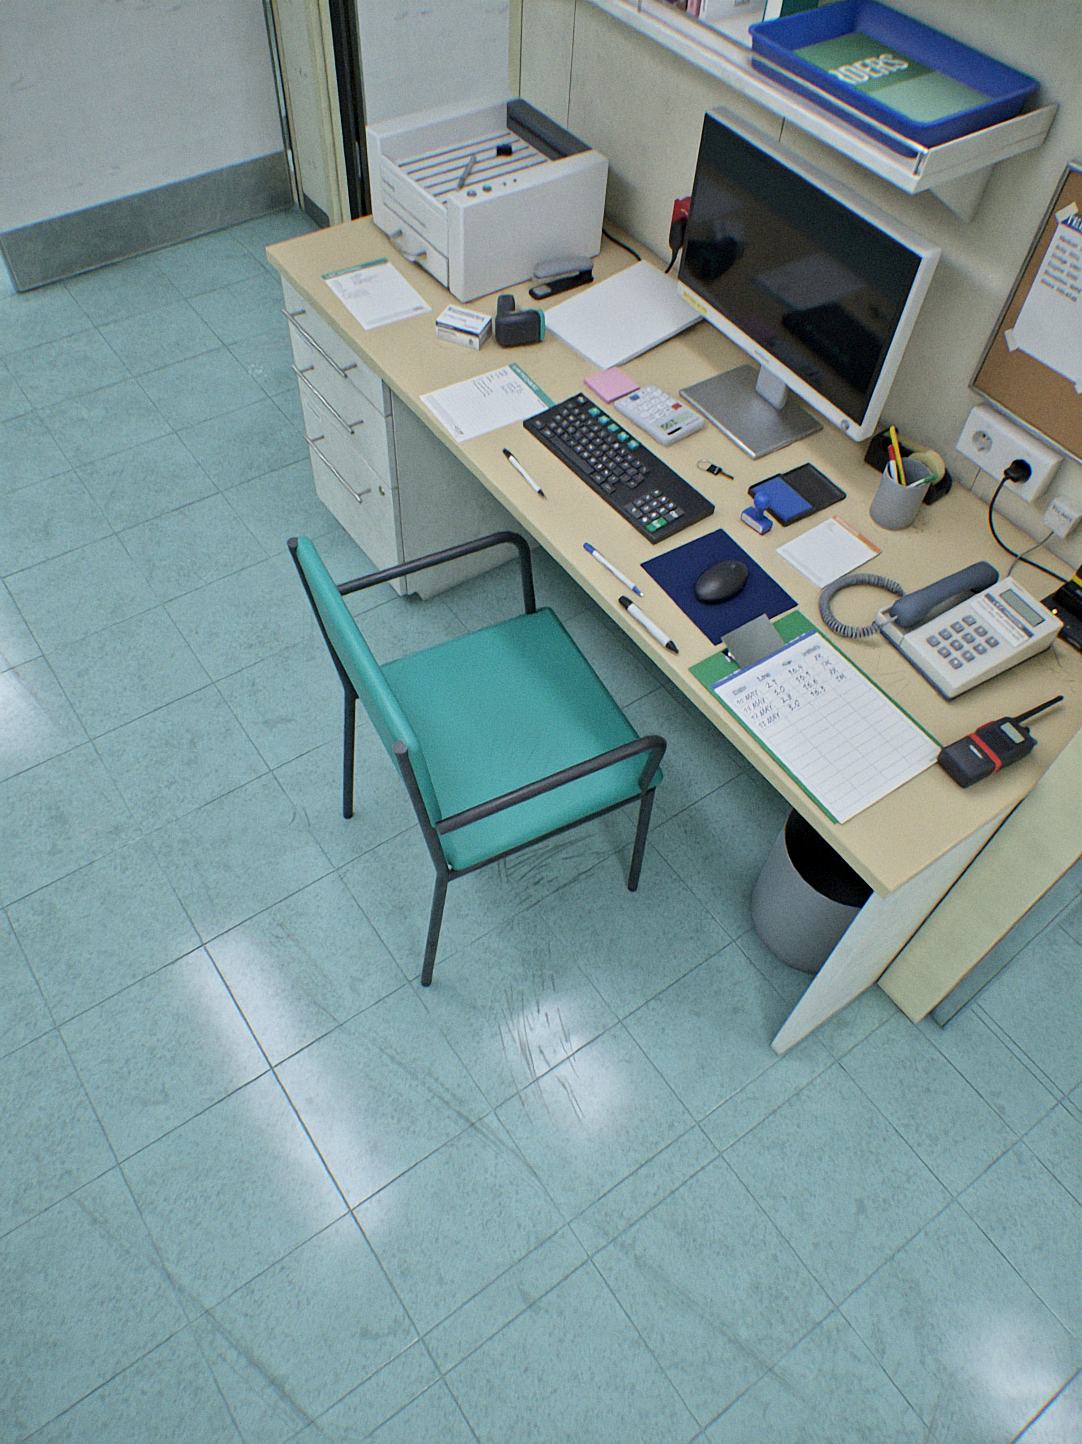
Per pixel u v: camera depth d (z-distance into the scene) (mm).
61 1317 1693
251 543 2732
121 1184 1813
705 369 2022
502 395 1948
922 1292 1769
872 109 1391
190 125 3307
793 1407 1664
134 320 3279
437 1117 1902
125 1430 1609
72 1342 1673
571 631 2602
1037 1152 1912
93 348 3186
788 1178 1867
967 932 1775
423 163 2143
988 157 1417
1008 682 1593
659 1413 1652
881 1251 1803
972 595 1659
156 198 3394
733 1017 2037
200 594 2620
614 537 1740
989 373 1697
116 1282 1725
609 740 1857
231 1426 1618
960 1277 1785
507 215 2023
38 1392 1632
